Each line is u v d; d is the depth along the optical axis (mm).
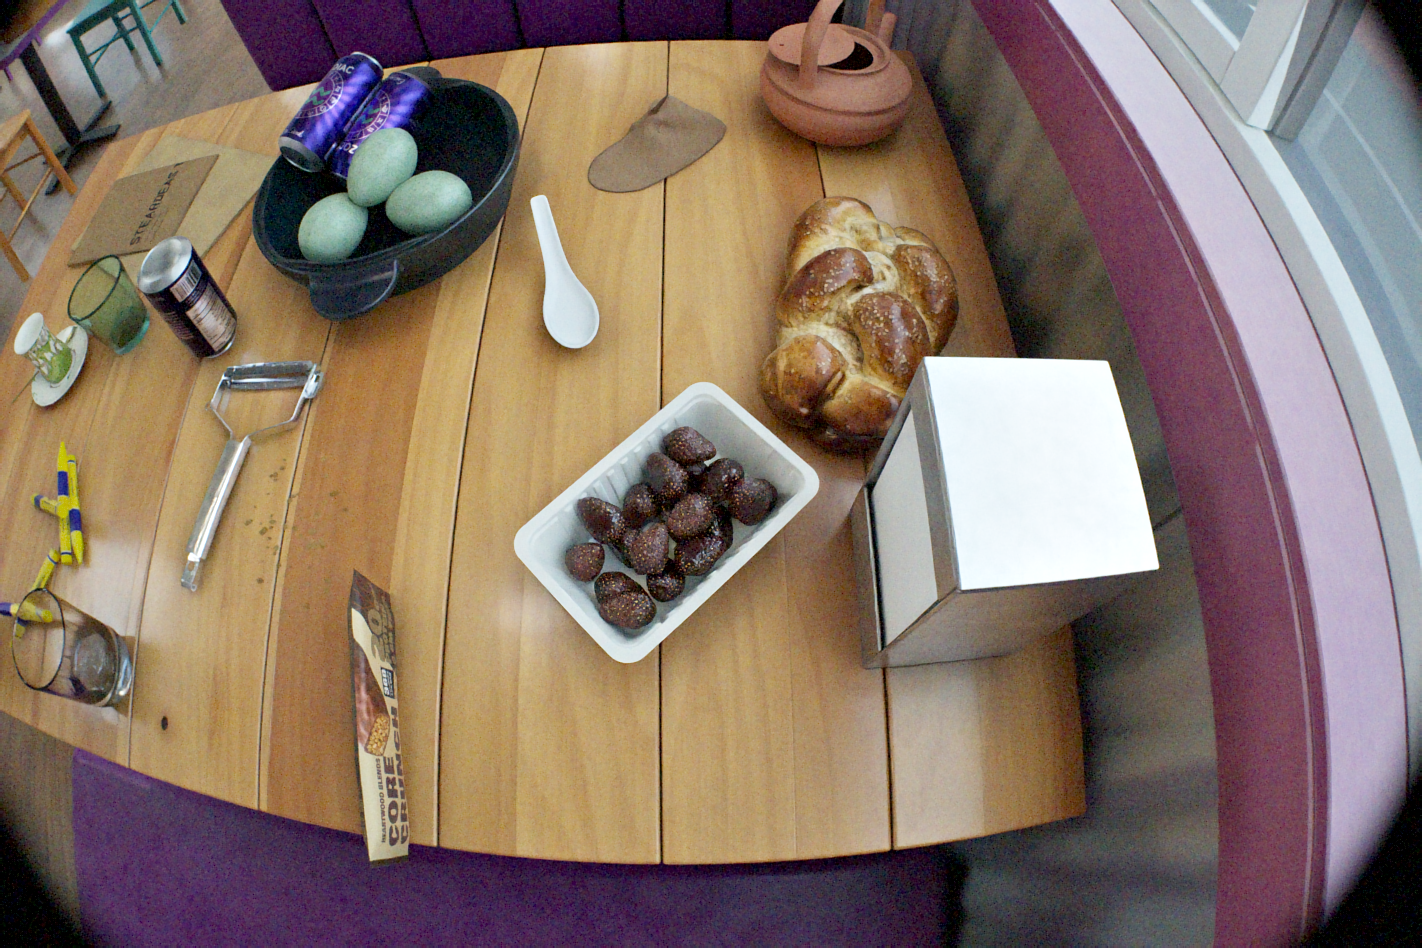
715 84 718
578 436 527
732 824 404
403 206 567
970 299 586
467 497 504
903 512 382
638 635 454
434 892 607
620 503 496
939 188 647
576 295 575
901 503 386
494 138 653
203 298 503
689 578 478
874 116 613
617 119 690
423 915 593
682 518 453
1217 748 275
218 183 672
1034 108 490
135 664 433
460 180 584
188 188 667
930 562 331
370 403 540
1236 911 215
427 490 507
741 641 459
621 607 436
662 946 590
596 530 453
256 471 512
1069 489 301
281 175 603
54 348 527
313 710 429
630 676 448
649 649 415
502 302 583
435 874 617
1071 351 499
